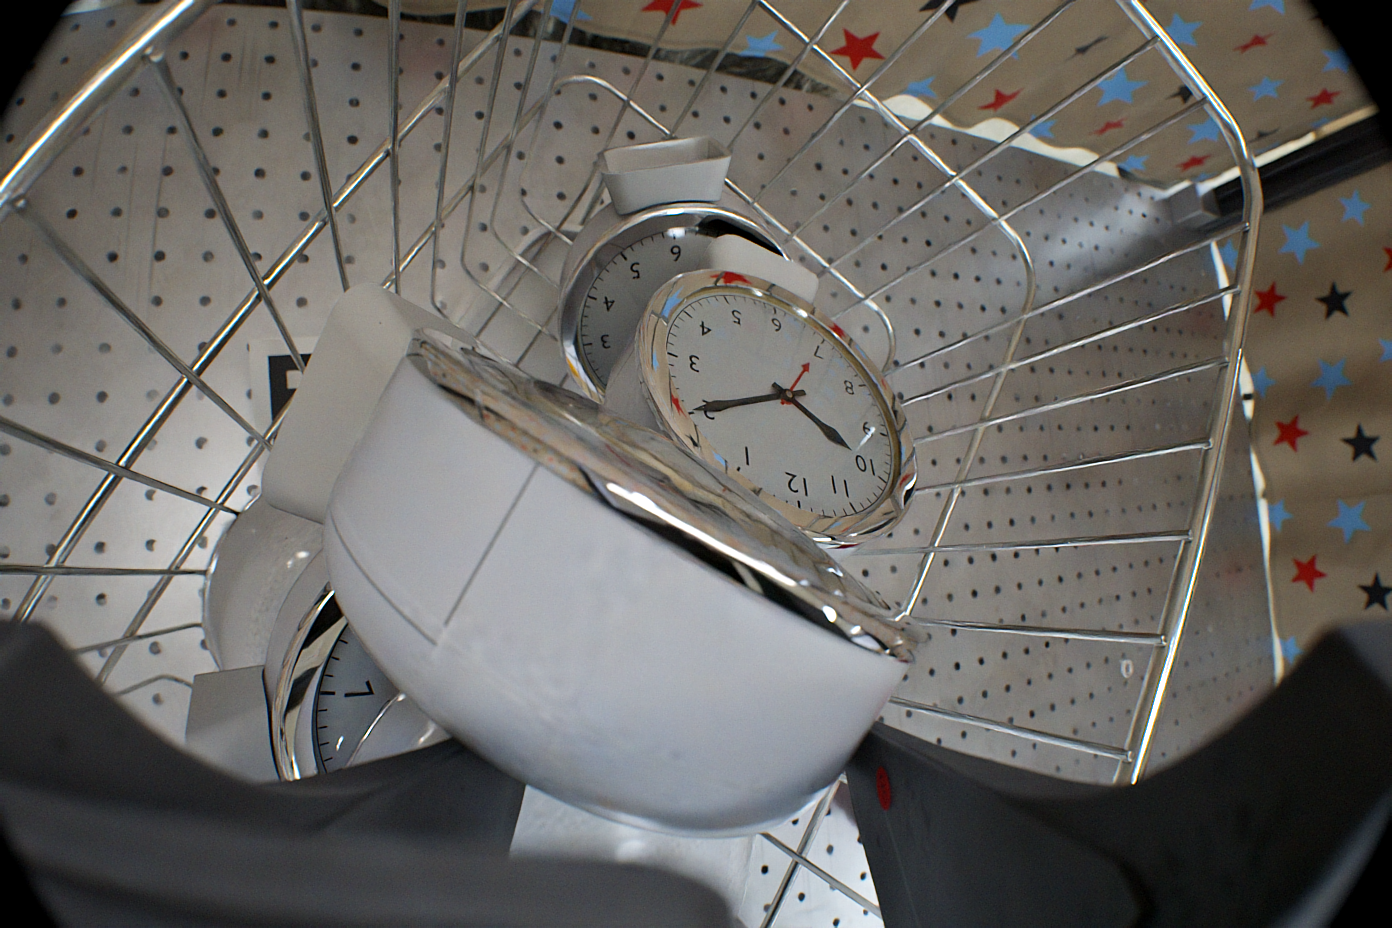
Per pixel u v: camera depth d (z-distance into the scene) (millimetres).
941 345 534
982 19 461
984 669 510
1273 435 686
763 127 495
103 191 323
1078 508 574
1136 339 641
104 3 975
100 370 315
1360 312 597
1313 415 648
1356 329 607
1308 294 646
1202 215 681
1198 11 447
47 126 70
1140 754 130
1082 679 551
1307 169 591
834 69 244
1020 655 526
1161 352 656
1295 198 631
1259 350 706
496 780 116
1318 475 654
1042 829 64
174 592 318
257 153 358
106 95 75
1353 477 620
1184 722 602
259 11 365
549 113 430
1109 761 554
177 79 343
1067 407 585
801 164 504
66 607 296
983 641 513
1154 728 131
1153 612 600
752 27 467
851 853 446
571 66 441
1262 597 683
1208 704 621
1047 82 549
